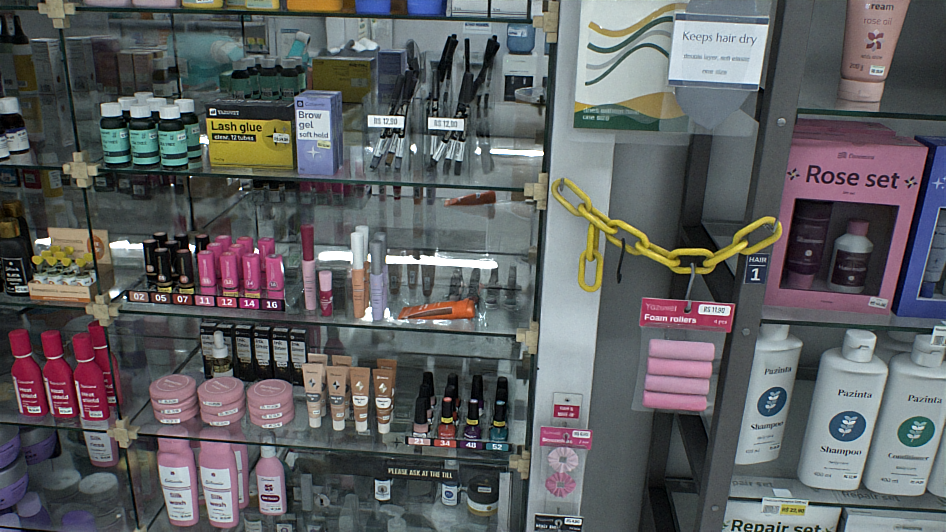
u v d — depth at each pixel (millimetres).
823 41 1177
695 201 1244
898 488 1013
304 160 998
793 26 794
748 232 843
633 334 1377
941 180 870
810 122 981
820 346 1356
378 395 1152
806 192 900
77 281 1092
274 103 1014
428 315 1070
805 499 998
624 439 1456
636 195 1287
